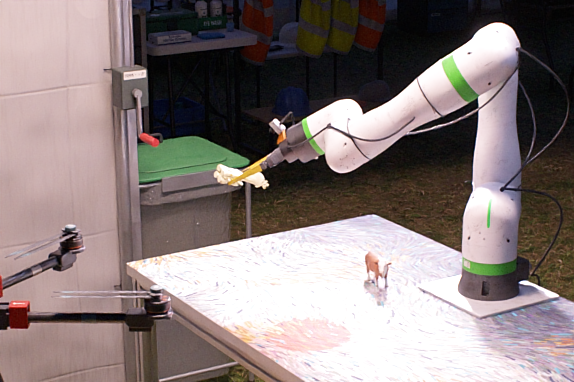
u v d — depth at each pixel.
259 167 3.549
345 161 3.410
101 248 4.305
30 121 4.077
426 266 3.677
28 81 4.041
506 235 3.369
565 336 3.206
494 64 3.245
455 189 7.102
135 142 4.253
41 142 4.112
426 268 3.662
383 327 3.271
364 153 3.397
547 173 7.348
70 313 2.967
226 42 7.269
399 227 3.998
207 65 7.630
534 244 6.256
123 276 4.345
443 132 8.244
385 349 3.145
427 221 6.593
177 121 8.155
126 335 4.404
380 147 3.393
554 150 7.833
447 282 3.533
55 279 4.251
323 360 3.088
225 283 3.564
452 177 7.315
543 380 2.972
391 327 3.271
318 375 3.010
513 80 3.462
